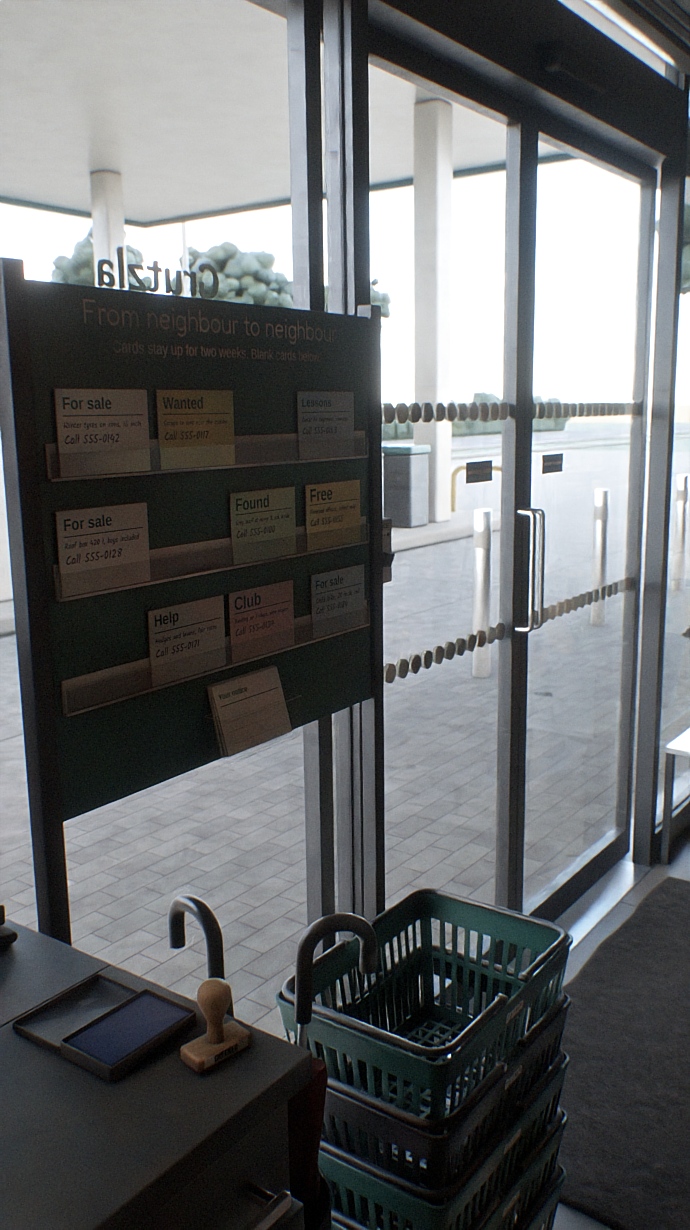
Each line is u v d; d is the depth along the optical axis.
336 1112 1.501
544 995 1.643
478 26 2.056
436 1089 1.390
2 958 1.142
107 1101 0.902
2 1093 0.914
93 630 1.320
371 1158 1.485
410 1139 1.423
